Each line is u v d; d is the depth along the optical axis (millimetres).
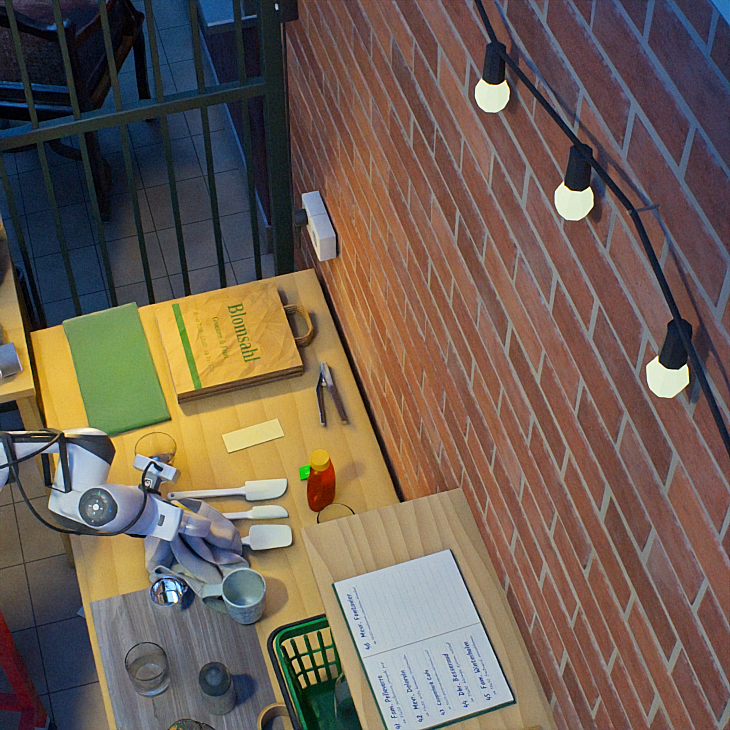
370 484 3089
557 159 1652
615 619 1829
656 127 1360
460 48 1932
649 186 1408
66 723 3533
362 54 2512
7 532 3883
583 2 1461
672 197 1361
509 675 2299
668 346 1353
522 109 1740
